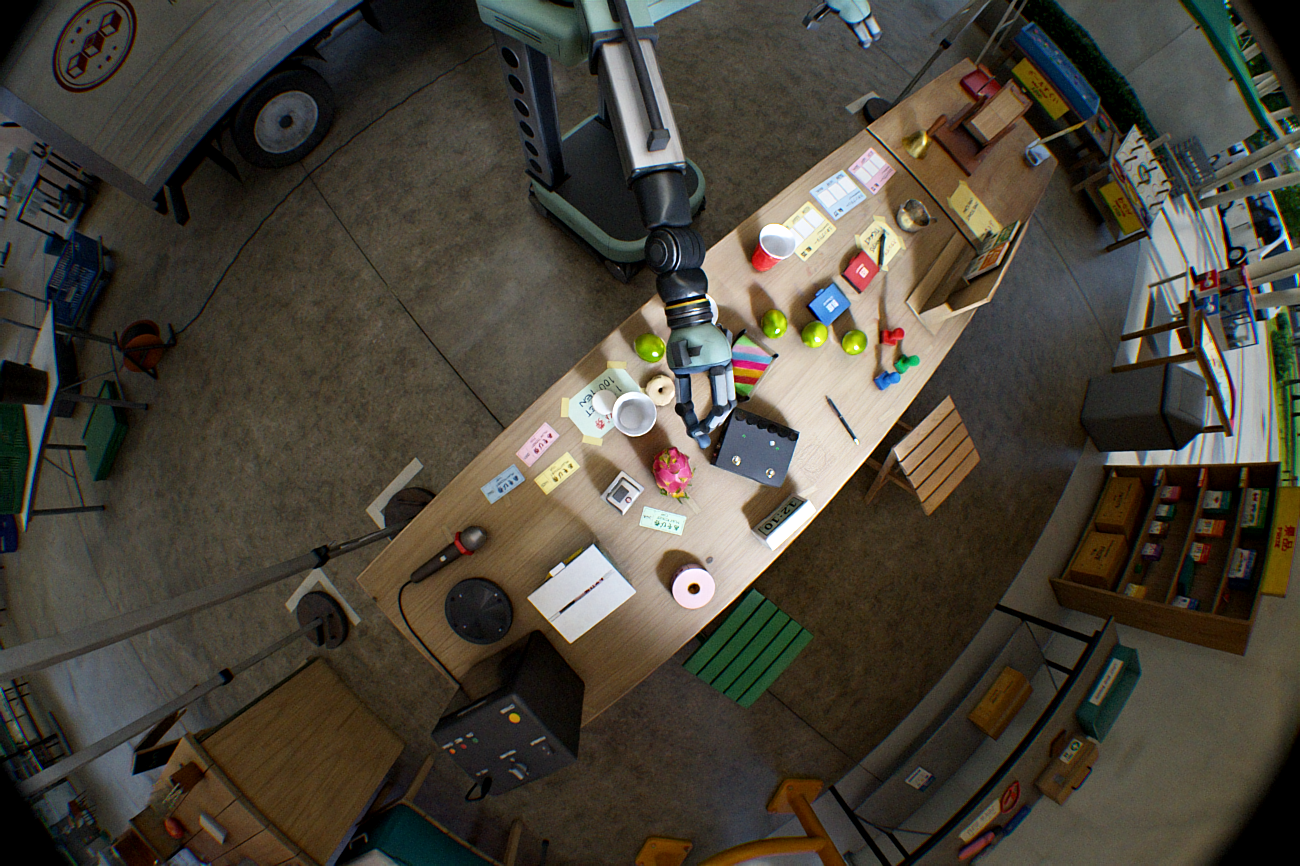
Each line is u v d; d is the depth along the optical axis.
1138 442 1.430
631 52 0.403
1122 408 1.465
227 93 0.911
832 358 0.924
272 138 1.308
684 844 1.399
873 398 0.925
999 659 1.416
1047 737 0.898
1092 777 0.783
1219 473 0.884
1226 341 1.152
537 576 0.837
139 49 0.396
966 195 1.013
